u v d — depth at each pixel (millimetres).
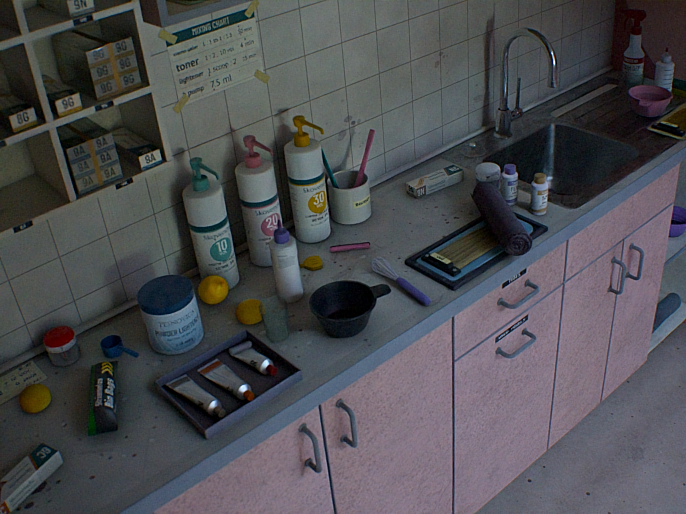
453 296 1552
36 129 1181
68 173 1247
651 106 2147
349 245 1726
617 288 2091
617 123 2177
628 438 2332
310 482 1485
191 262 1694
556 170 2261
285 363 1410
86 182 1285
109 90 1249
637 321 2277
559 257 1800
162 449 1268
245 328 1526
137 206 1550
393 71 1880
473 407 1798
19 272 1429
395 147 1987
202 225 1545
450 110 2075
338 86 1782
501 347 1777
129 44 1242
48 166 1290
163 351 1470
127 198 1527
